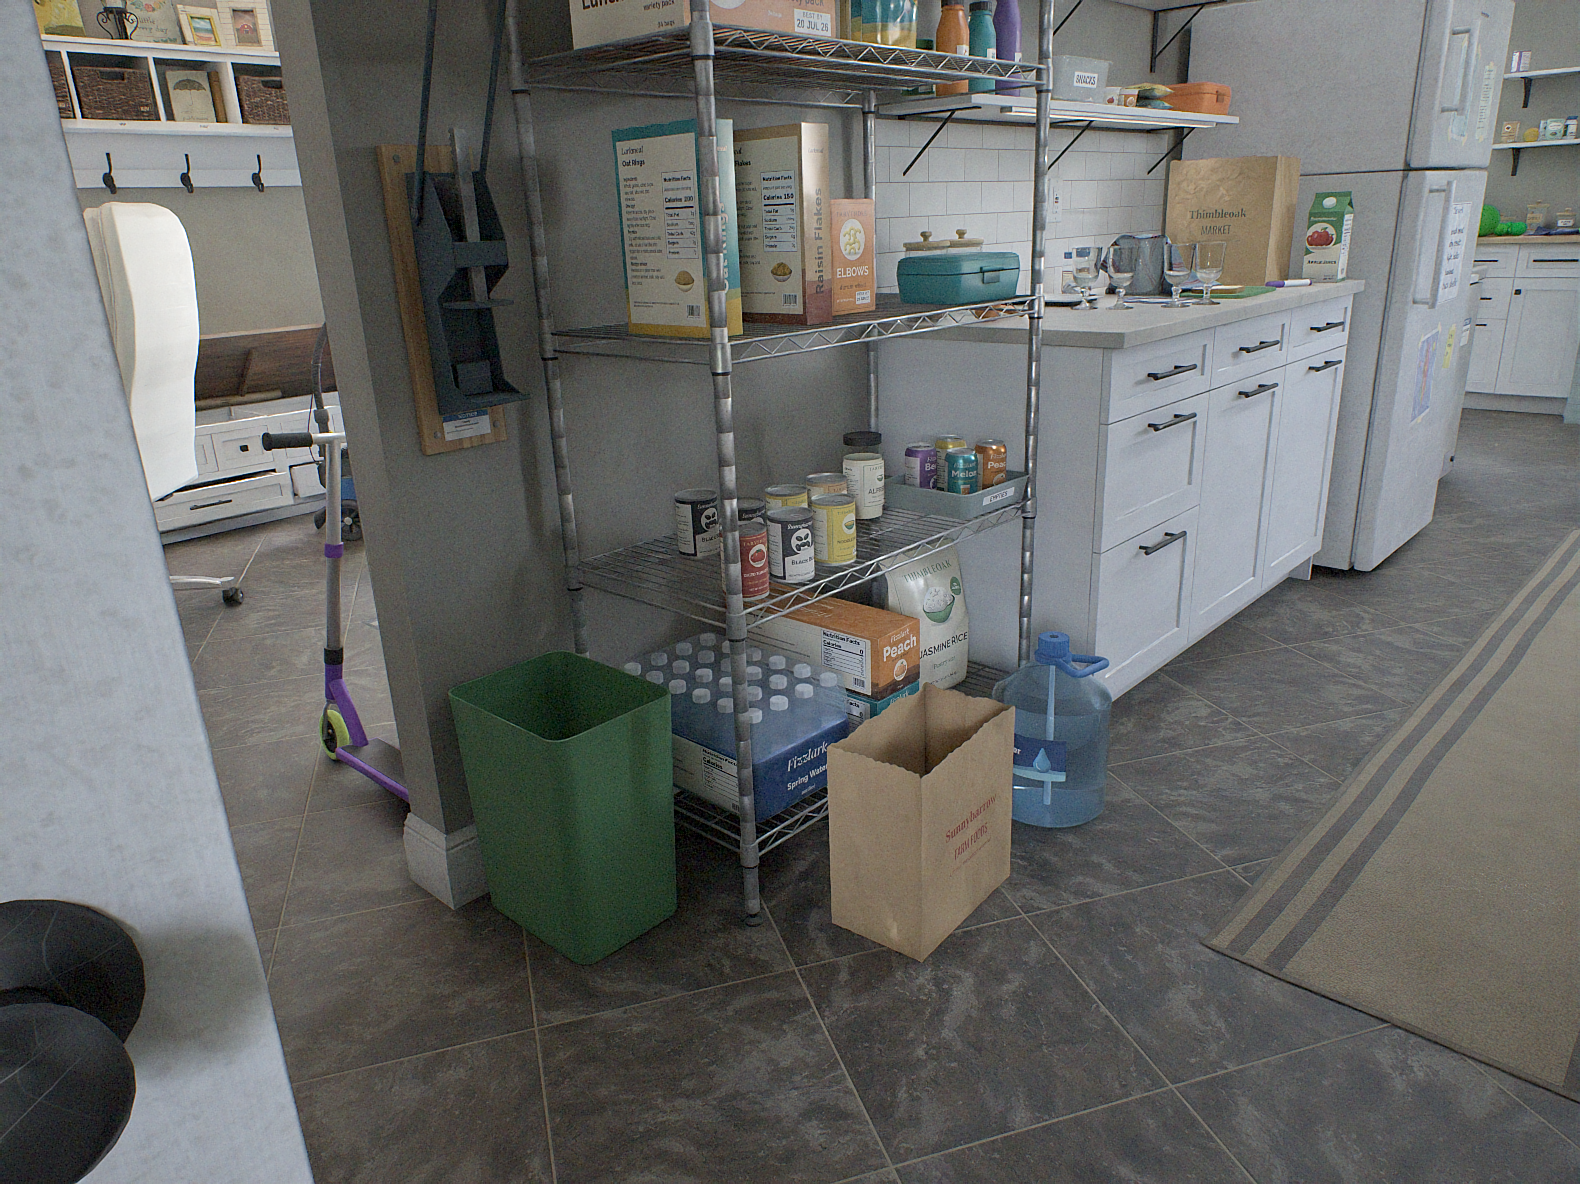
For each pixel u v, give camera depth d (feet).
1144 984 5.530
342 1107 4.970
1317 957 5.650
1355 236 10.264
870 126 7.550
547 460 6.311
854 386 8.225
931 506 7.112
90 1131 0.869
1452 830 6.720
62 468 0.915
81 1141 0.867
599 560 6.509
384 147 5.200
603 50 5.296
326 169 5.184
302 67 5.082
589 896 5.703
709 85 4.711
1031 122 9.203
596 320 6.372
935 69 5.831
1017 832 6.926
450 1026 5.448
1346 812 6.960
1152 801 7.216
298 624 11.231
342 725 8.112
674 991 5.627
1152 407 7.559
